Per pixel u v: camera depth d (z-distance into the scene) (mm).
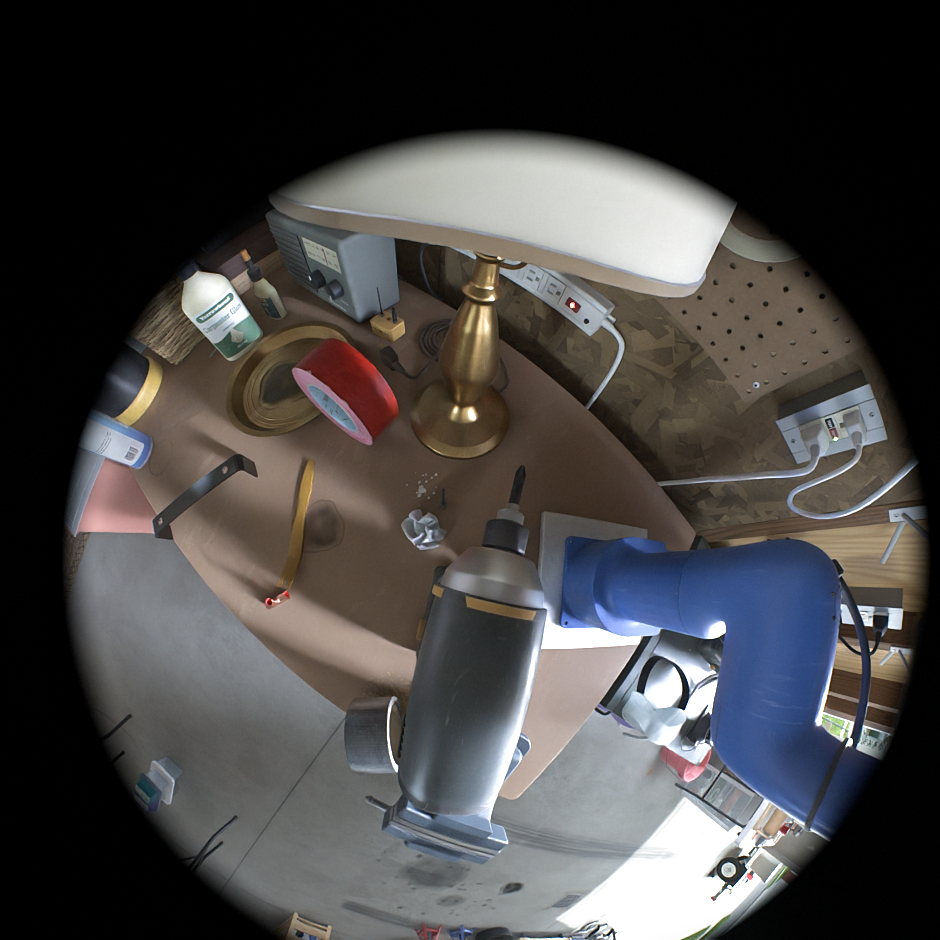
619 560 275
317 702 997
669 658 455
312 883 858
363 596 303
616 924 1443
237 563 262
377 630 306
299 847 881
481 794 96
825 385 130
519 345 401
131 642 702
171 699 767
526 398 356
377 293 262
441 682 96
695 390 270
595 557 286
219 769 812
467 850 198
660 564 211
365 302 263
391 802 1044
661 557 218
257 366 261
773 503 297
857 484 159
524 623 104
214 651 873
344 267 191
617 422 423
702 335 190
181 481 235
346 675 294
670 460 406
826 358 104
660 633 449
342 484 299
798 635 90
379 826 1017
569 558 343
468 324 164
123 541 704
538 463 357
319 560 291
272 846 832
